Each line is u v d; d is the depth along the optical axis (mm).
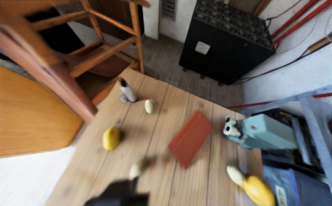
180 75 1380
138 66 691
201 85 1366
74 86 330
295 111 786
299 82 812
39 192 716
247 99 1321
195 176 271
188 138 285
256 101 1175
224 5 1054
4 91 437
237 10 1010
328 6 752
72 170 236
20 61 358
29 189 714
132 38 512
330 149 414
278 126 213
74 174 233
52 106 645
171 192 248
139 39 560
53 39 844
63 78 290
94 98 445
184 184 259
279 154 609
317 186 500
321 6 726
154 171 261
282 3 925
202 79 1414
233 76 1187
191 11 1255
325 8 768
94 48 683
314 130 464
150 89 359
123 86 227
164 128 310
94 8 1147
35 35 208
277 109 666
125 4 1021
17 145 531
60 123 729
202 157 293
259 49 832
